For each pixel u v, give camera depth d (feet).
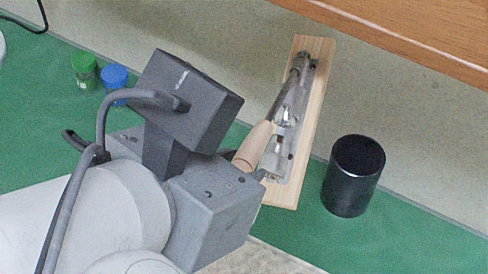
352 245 3.078
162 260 1.233
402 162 3.147
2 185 3.149
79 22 3.646
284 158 2.301
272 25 2.957
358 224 3.149
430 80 2.733
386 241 3.103
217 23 3.120
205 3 3.069
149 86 1.560
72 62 3.360
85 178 1.472
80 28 3.680
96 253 1.388
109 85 3.312
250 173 1.930
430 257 3.067
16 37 3.737
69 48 3.712
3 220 1.267
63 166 3.236
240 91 3.375
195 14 3.151
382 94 2.915
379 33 1.657
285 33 2.951
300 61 2.424
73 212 1.368
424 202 3.264
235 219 1.690
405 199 3.263
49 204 1.350
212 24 3.141
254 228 3.099
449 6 1.710
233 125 3.459
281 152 2.305
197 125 1.497
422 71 2.722
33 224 1.293
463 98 2.713
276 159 2.286
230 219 1.665
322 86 2.497
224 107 1.505
